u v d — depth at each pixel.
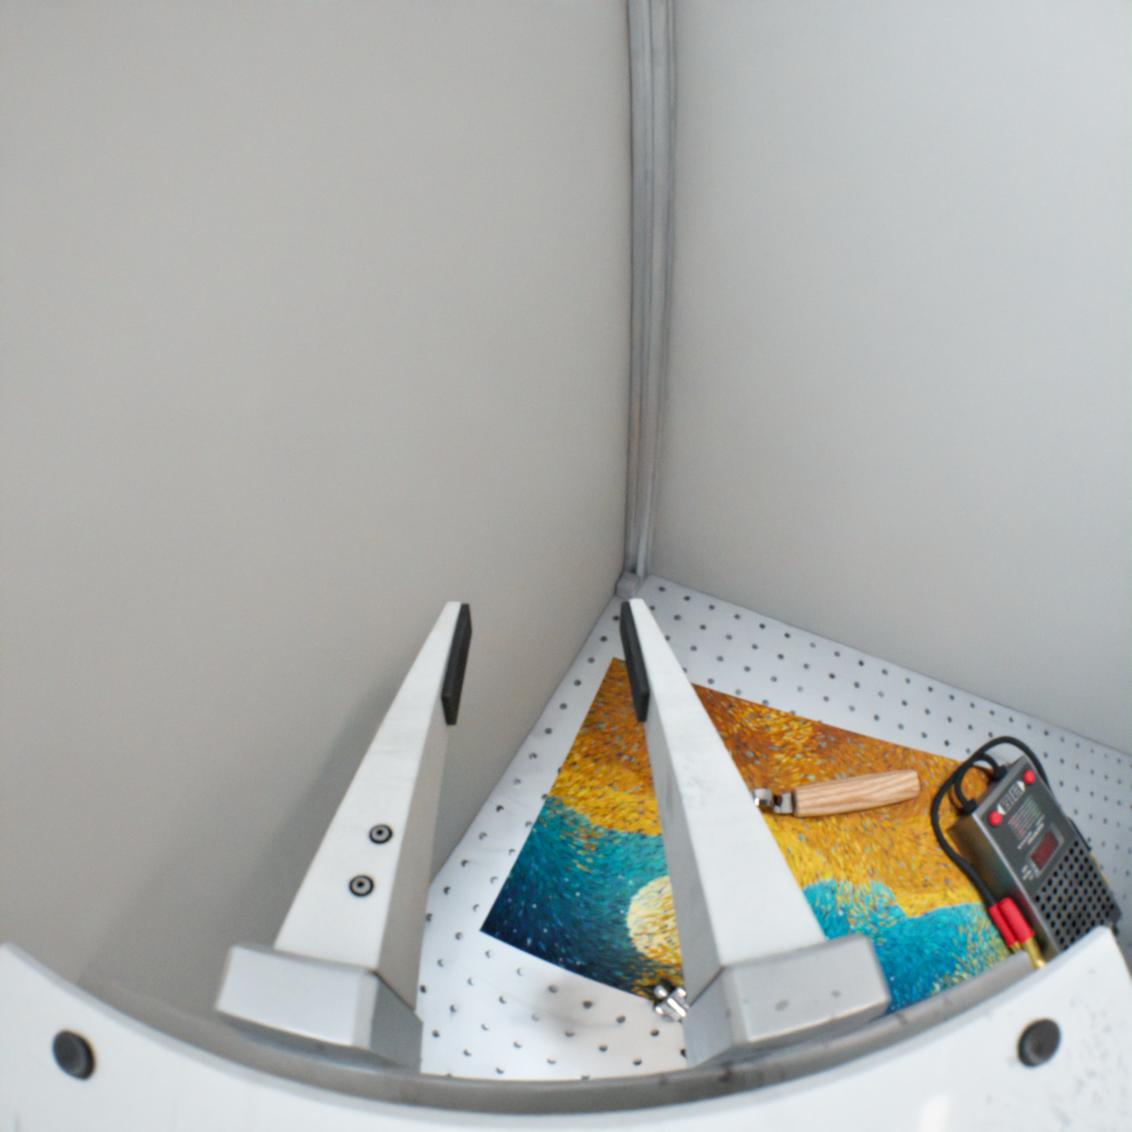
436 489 0.205
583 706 0.429
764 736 0.396
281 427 0.129
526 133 0.162
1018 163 0.141
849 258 0.237
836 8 0.131
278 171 0.092
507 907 0.320
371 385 0.154
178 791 0.125
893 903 0.291
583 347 0.274
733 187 0.241
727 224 0.260
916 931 0.271
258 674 0.148
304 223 0.107
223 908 0.149
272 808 0.168
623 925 0.309
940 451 0.284
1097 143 0.098
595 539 0.399
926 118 0.155
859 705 0.408
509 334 0.210
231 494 0.121
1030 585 0.299
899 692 0.411
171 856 0.124
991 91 0.121
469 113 0.134
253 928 0.167
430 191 0.139
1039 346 0.201
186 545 0.113
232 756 0.144
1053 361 0.200
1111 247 0.133
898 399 0.279
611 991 0.279
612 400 0.337
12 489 0.065
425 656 0.106
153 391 0.091
